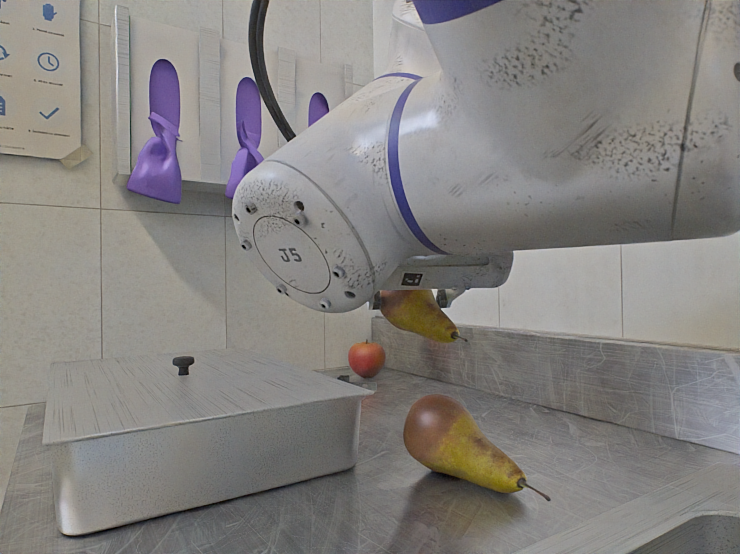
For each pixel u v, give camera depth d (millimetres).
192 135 785
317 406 428
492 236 235
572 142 180
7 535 346
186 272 859
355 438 457
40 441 557
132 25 741
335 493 408
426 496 400
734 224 181
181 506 374
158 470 364
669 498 385
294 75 872
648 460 472
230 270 900
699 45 157
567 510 372
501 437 547
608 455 487
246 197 264
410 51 326
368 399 735
